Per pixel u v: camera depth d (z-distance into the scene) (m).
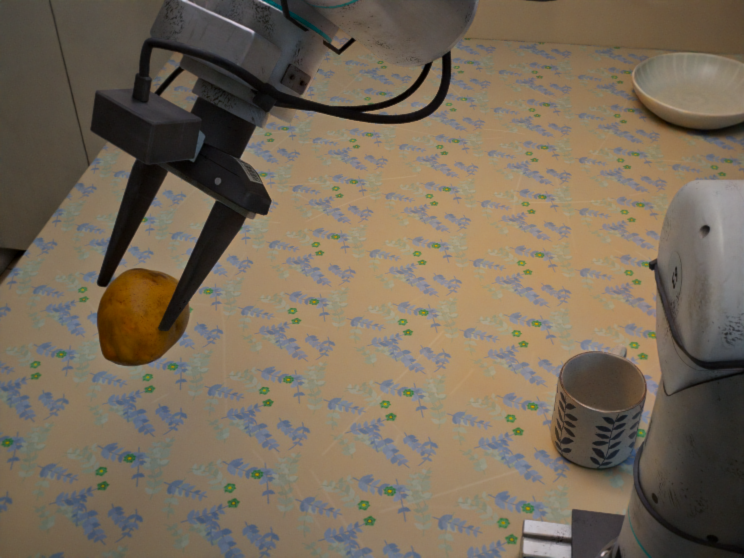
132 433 1.025
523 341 1.131
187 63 0.705
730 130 1.511
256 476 0.976
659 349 0.607
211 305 1.191
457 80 1.659
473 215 1.337
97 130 0.678
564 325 1.152
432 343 1.130
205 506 0.947
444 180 1.409
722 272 0.514
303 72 0.715
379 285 1.217
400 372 1.092
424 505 0.944
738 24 1.691
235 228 0.725
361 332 1.147
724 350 0.531
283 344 1.133
